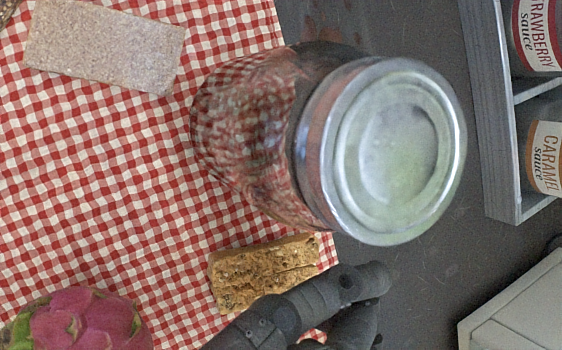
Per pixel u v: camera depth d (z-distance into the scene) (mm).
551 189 381
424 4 364
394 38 356
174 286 313
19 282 263
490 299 491
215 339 177
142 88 267
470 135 418
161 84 272
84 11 242
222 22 291
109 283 291
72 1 237
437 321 454
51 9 233
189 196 305
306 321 195
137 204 290
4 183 249
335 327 211
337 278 211
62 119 258
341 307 219
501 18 349
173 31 268
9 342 187
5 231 254
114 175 280
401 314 425
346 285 210
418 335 444
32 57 234
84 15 242
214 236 319
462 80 400
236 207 323
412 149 154
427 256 424
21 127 248
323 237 362
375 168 149
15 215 255
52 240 269
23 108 246
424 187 162
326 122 137
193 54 287
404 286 418
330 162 140
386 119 147
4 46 233
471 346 431
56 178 263
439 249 430
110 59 255
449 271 444
